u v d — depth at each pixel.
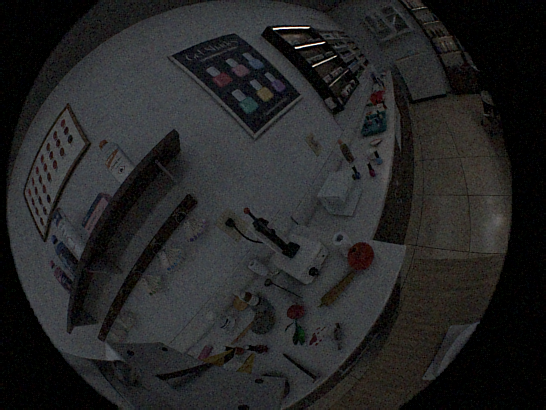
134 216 0.419
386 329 0.514
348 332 0.223
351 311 0.261
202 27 0.465
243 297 0.450
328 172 0.802
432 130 1.034
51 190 0.205
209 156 0.540
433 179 0.850
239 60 0.570
